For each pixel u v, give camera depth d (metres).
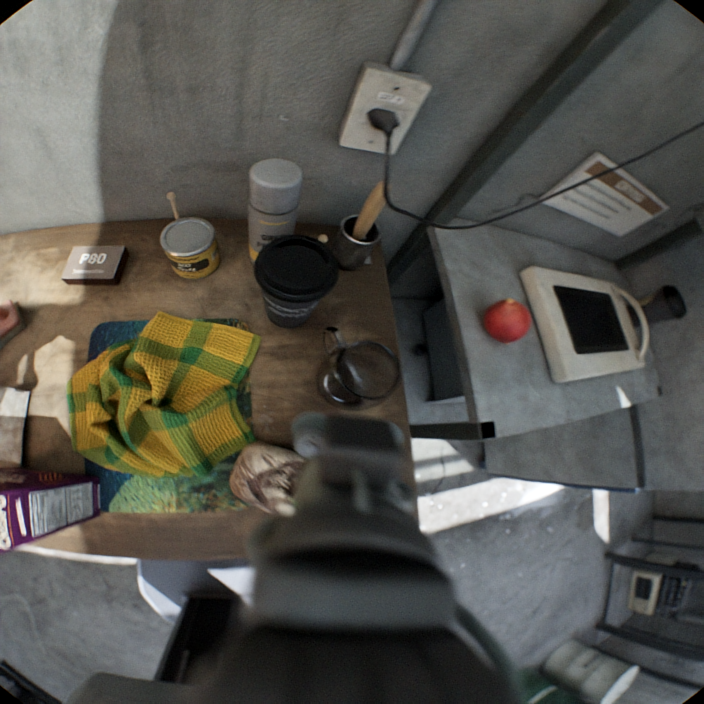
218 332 0.417
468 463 1.419
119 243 0.413
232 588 0.776
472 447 1.452
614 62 0.167
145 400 0.325
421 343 0.887
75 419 0.323
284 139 0.334
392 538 0.080
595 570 1.446
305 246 0.341
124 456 0.299
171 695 0.192
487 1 0.134
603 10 0.096
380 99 0.251
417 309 0.920
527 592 1.279
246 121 0.294
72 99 0.181
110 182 0.337
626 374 0.559
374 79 0.225
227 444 0.377
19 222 0.338
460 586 1.207
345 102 0.283
